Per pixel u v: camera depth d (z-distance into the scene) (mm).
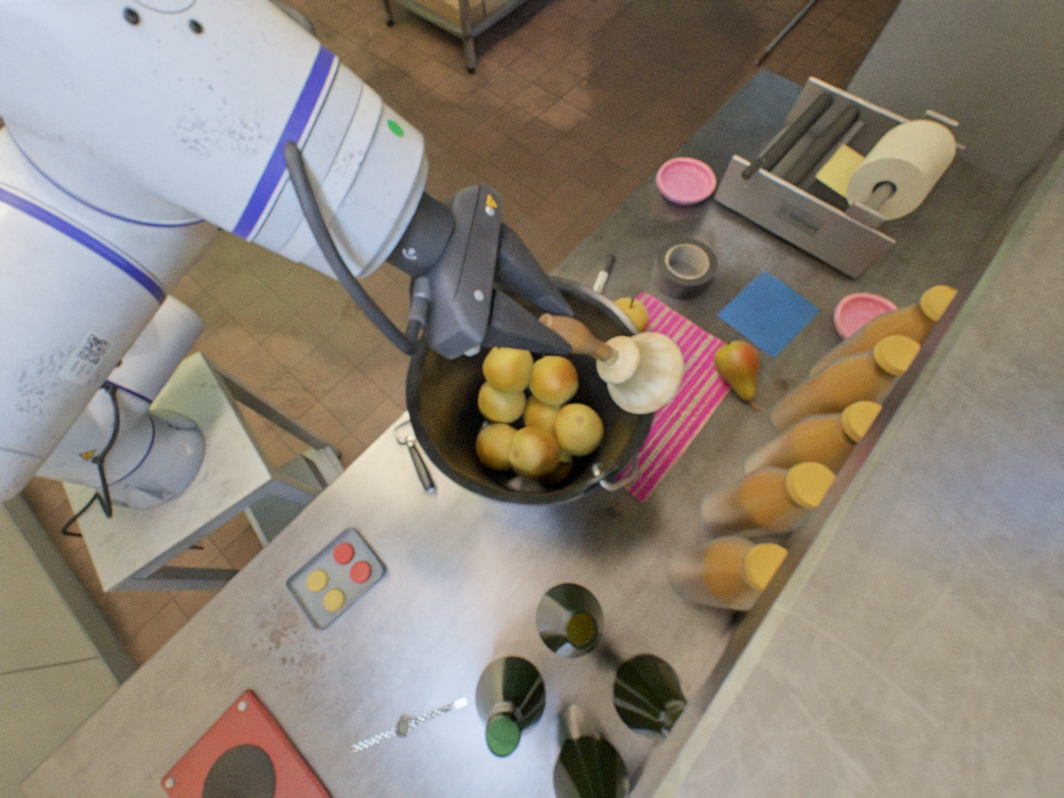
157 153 180
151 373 774
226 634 705
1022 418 161
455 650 687
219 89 173
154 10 158
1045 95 940
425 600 715
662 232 975
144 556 854
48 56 153
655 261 908
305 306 2006
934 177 803
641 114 2403
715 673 145
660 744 615
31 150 204
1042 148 997
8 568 1425
